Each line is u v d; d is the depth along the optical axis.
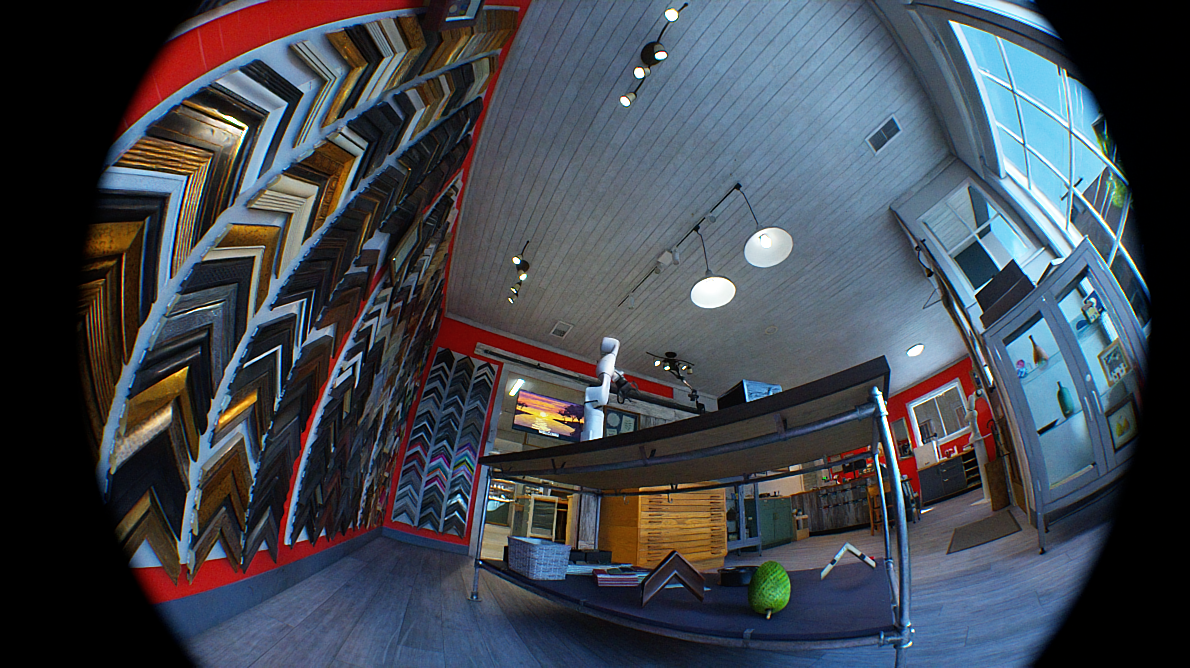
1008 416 0.854
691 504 2.908
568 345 4.137
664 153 1.946
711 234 2.522
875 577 0.598
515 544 1.246
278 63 0.179
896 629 0.259
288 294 0.494
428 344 2.786
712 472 1.447
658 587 0.791
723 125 1.717
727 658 0.665
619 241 2.655
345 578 0.825
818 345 3.862
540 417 3.414
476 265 2.943
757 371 4.540
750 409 0.724
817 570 0.947
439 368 3.228
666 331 3.762
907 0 0.430
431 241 1.750
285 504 0.567
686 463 1.225
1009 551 0.408
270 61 0.160
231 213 0.246
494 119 1.730
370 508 1.591
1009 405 0.814
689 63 1.392
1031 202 0.645
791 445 1.004
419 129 0.867
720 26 1.159
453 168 1.510
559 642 0.843
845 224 2.213
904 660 0.197
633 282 3.082
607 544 2.823
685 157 1.956
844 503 4.025
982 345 1.111
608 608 0.751
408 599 0.909
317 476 0.776
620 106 1.674
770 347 3.953
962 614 0.296
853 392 0.600
